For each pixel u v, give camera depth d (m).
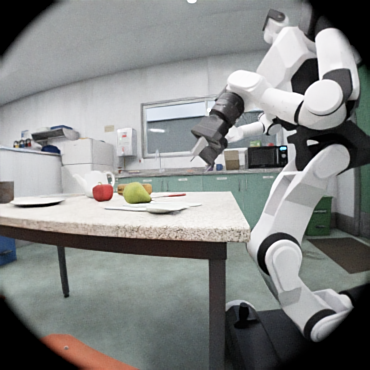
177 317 1.044
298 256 0.516
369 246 1.714
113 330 0.929
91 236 0.431
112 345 0.821
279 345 0.611
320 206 2.289
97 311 1.084
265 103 0.496
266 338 0.639
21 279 1.377
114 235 0.367
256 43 2.600
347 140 0.547
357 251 1.660
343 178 2.379
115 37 2.403
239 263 1.726
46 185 2.616
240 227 0.317
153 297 1.251
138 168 3.218
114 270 1.654
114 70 3.242
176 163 3.072
